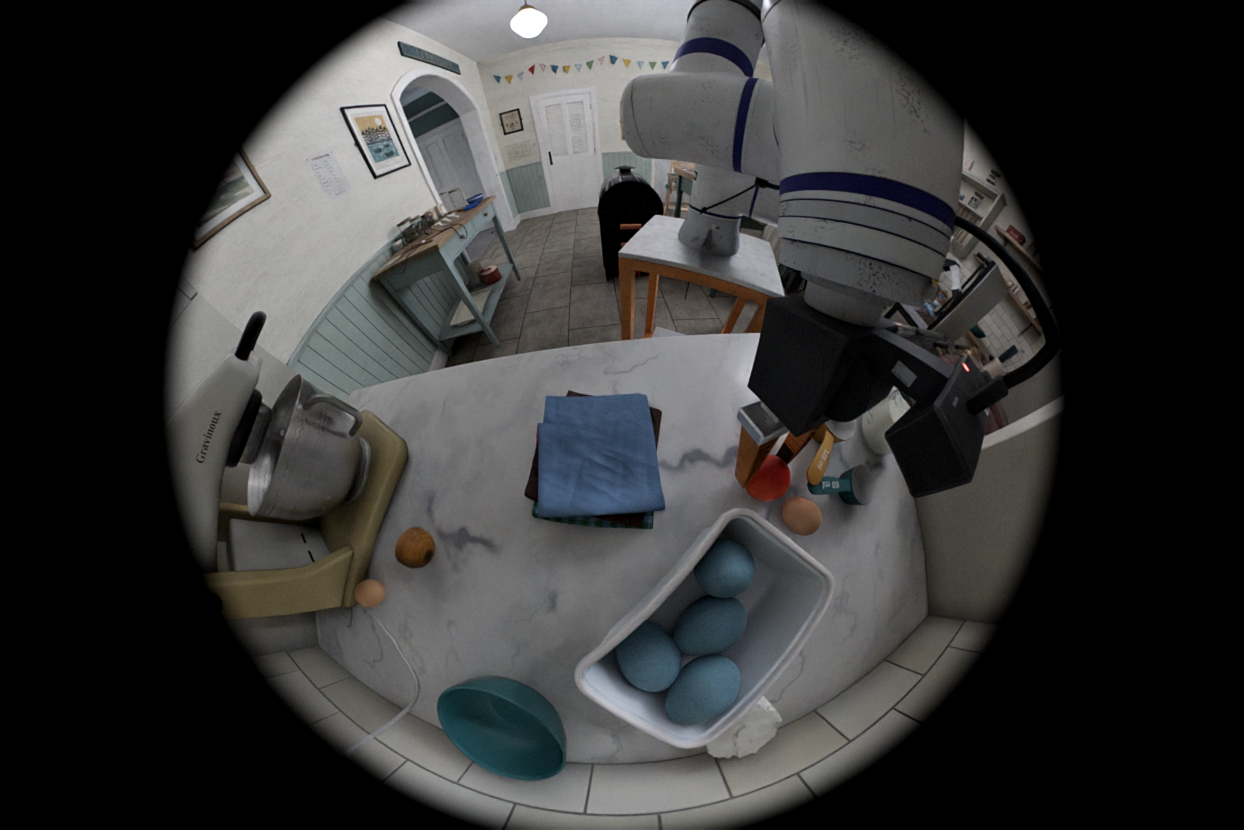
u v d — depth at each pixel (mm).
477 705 91
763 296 472
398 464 242
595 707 112
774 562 163
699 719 62
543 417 292
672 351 334
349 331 694
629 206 1284
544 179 2646
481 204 1129
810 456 240
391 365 1015
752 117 74
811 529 167
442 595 176
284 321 326
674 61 66
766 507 218
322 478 130
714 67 57
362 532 178
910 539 141
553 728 70
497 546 214
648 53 887
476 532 221
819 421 115
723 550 153
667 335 1125
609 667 121
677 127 109
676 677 103
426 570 190
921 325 564
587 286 1893
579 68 1082
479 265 1632
